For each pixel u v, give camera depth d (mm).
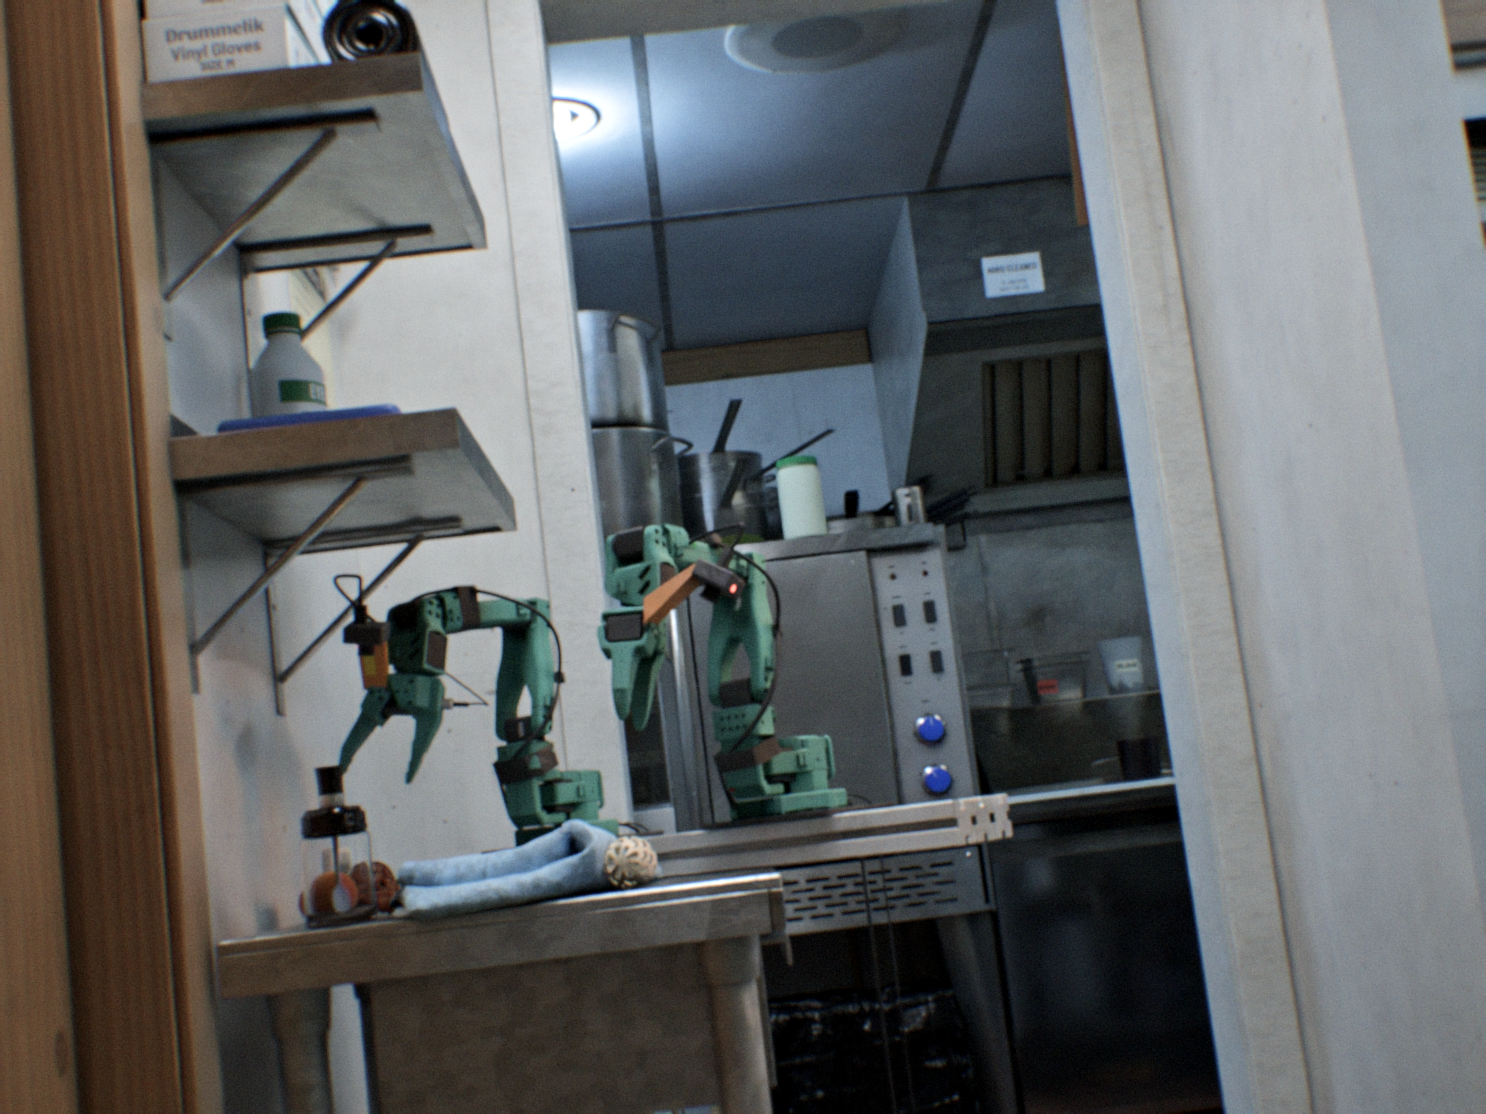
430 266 2386
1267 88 2032
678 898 1420
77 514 1399
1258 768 2311
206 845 1489
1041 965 3973
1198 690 2311
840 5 2564
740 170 3713
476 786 2292
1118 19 2435
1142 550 2478
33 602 1357
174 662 1415
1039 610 4960
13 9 1455
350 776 2108
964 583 4967
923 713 3890
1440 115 1825
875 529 3889
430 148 1648
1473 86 2023
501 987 1500
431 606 1690
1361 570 1919
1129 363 2430
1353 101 1826
